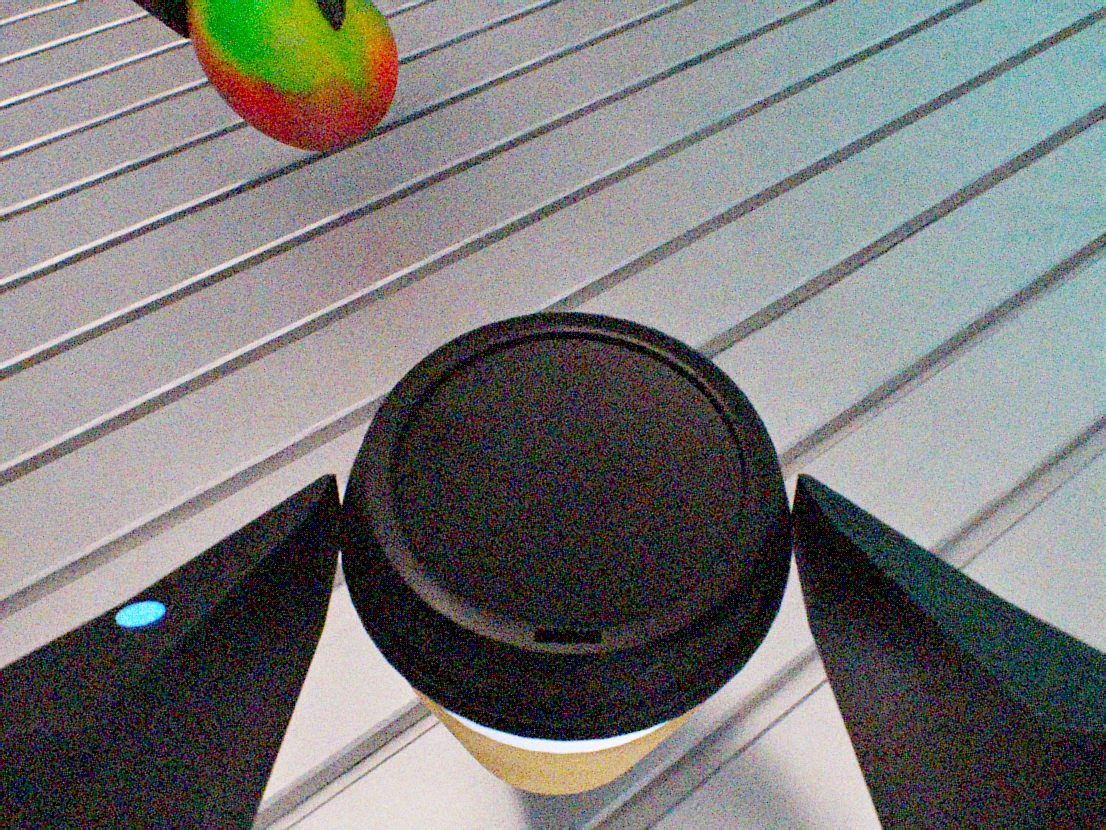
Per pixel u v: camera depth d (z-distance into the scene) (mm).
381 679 252
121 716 75
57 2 578
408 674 111
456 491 115
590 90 458
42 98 493
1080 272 343
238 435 317
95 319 365
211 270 381
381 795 230
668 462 119
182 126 463
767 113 432
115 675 78
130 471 309
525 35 503
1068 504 274
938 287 343
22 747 64
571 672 100
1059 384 306
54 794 68
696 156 412
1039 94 427
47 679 77
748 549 108
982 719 80
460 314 351
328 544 120
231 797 96
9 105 496
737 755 231
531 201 398
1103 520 270
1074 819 68
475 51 495
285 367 338
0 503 304
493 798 228
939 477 284
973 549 279
